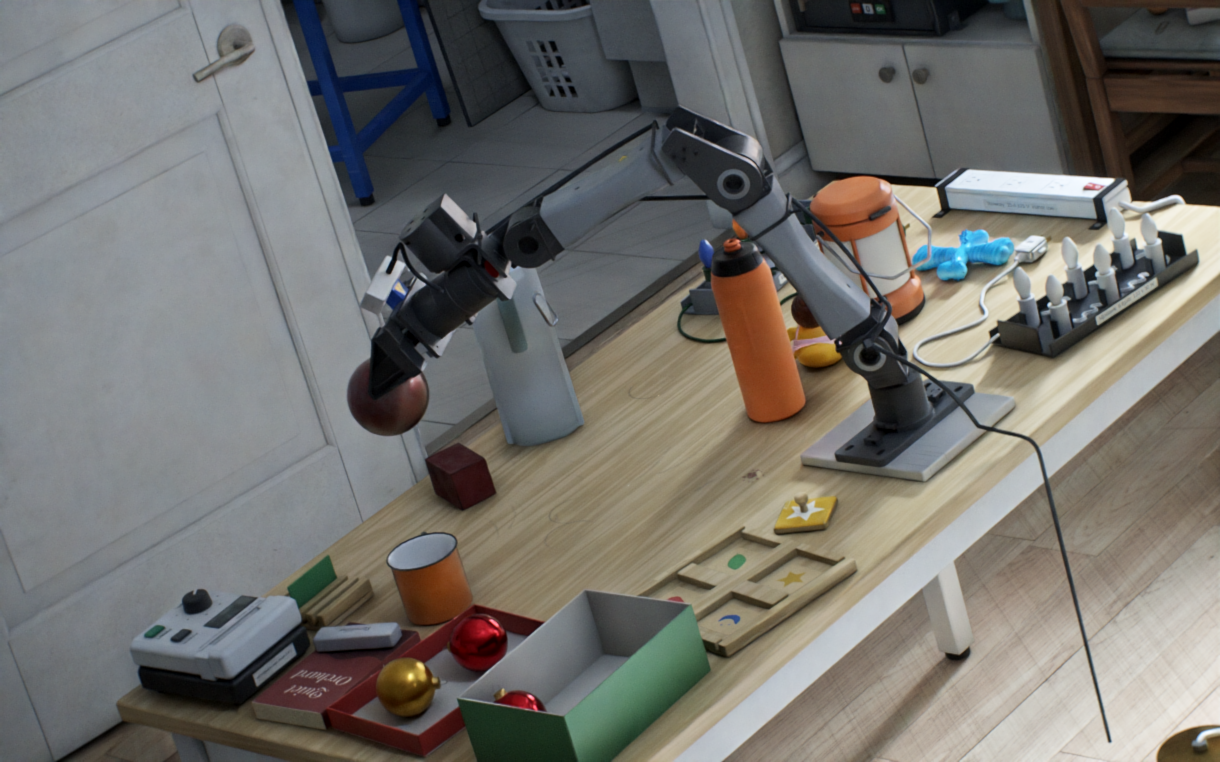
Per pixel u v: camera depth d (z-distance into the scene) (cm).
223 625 406.7
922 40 658.5
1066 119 624.6
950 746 498.6
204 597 411.3
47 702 561.9
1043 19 617.0
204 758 413.6
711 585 395.9
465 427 640.6
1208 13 589.8
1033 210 467.7
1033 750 491.9
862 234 443.3
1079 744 490.0
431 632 407.0
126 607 568.1
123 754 563.0
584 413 450.1
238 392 574.9
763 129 683.2
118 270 557.2
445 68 828.6
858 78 671.1
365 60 850.2
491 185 750.3
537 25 766.2
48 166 546.2
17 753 559.9
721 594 392.9
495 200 741.6
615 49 752.6
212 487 575.2
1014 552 544.5
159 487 568.5
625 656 389.0
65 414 555.5
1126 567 531.0
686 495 421.2
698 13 669.4
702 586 397.5
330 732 391.8
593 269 693.0
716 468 425.6
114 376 559.9
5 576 554.3
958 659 519.4
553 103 779.7
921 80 657.2
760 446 427.8
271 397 579.1
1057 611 524.7
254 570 582.3
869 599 400.1
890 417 415.5
